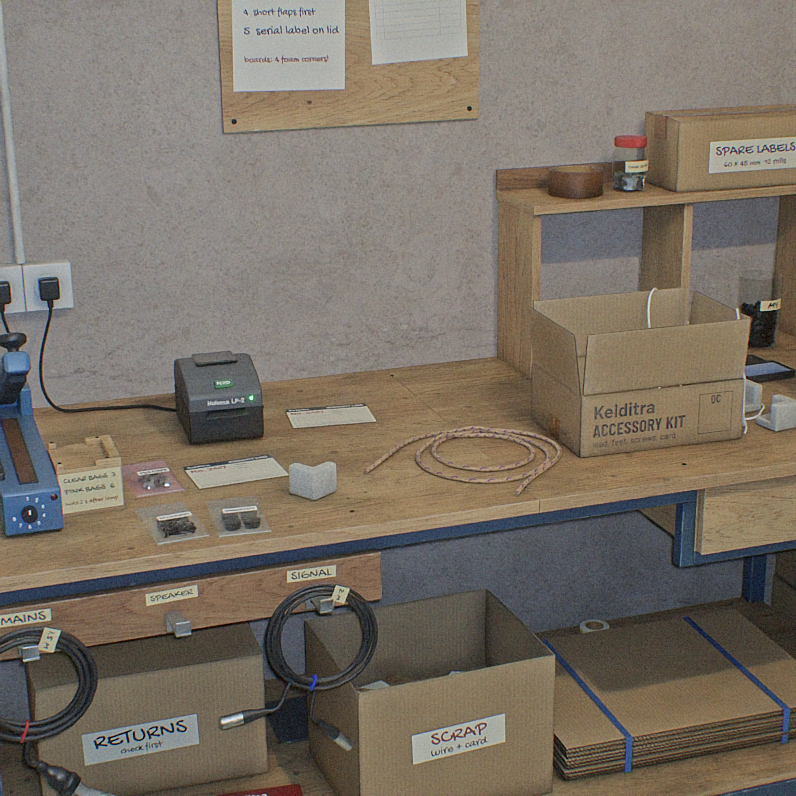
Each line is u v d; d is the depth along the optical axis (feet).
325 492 8.024
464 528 8.019
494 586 11.111
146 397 9.713
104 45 9.066
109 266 9.467
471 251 10.263
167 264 9.587
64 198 9.252
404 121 9.797
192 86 9.312
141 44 9.137
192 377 8.832
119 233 9.427
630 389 8.516
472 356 10.498
